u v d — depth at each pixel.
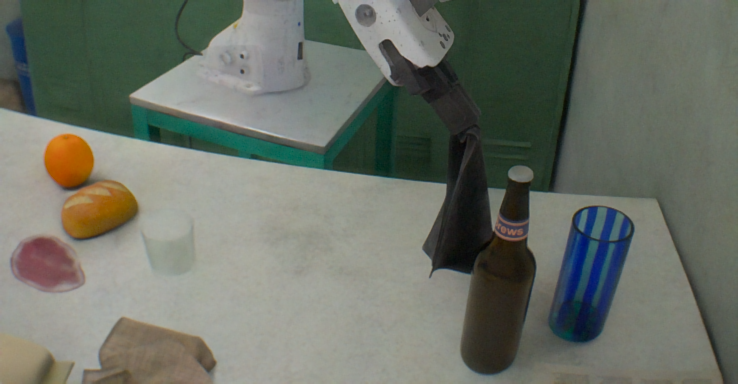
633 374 0.574
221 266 0.699
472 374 0.577
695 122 0.849
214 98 1.093
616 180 1.231
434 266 0.606
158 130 1.106
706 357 0.590
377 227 0.811
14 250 0.640
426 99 0.606
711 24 0.832
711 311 0.673
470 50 1.823
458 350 0.610
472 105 0.620
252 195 0.849
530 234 0.818
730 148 0.717
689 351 0.602
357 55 1.342
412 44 0.564
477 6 1.784
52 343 0.520
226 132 1.026
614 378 0.570
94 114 1.992
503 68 1.832
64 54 1.935
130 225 0.742
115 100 1.967
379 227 0.811
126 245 0.703
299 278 0.699
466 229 0.648
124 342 0.548
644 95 1.118
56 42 1.925
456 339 0.626
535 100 1.854
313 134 1.011
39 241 0.668
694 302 0.683
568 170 1.754
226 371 0.544
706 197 0.766
